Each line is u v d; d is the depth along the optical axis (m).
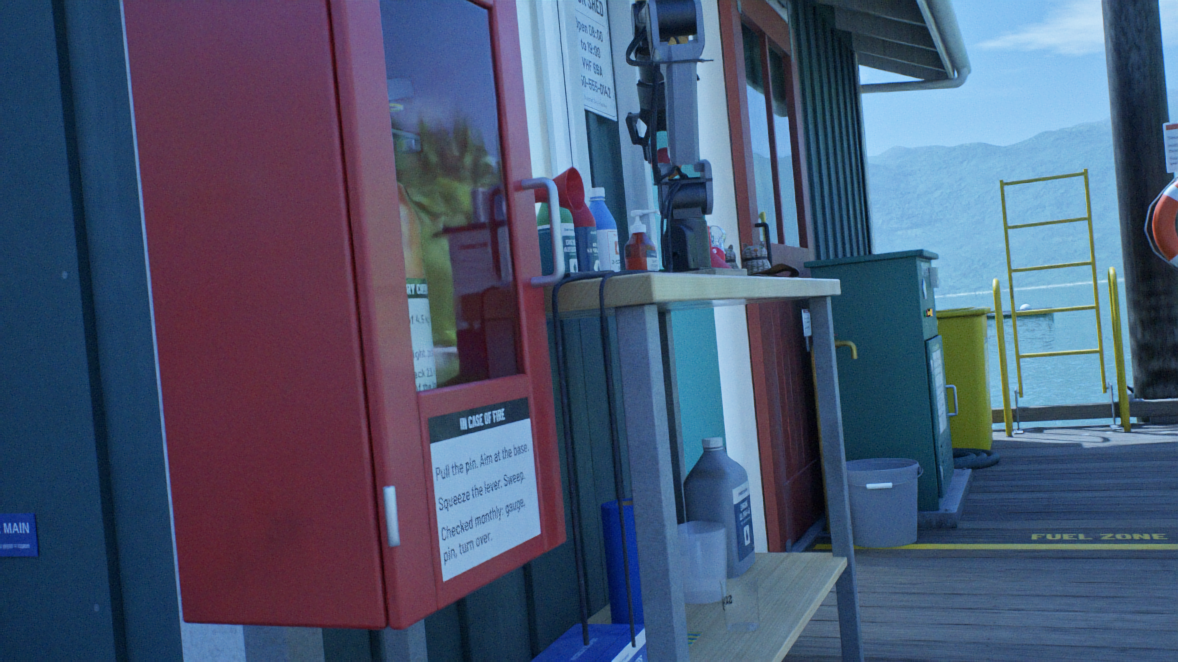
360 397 0.882
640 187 2.615
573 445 2.235
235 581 0.943
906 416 3.897
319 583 0.906
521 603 1.994
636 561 1.755
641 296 1.170
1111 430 5.954
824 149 5.417
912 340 3.877
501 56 1.132
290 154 0.898
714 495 2.125
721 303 1.797
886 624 2.761
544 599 2.042
